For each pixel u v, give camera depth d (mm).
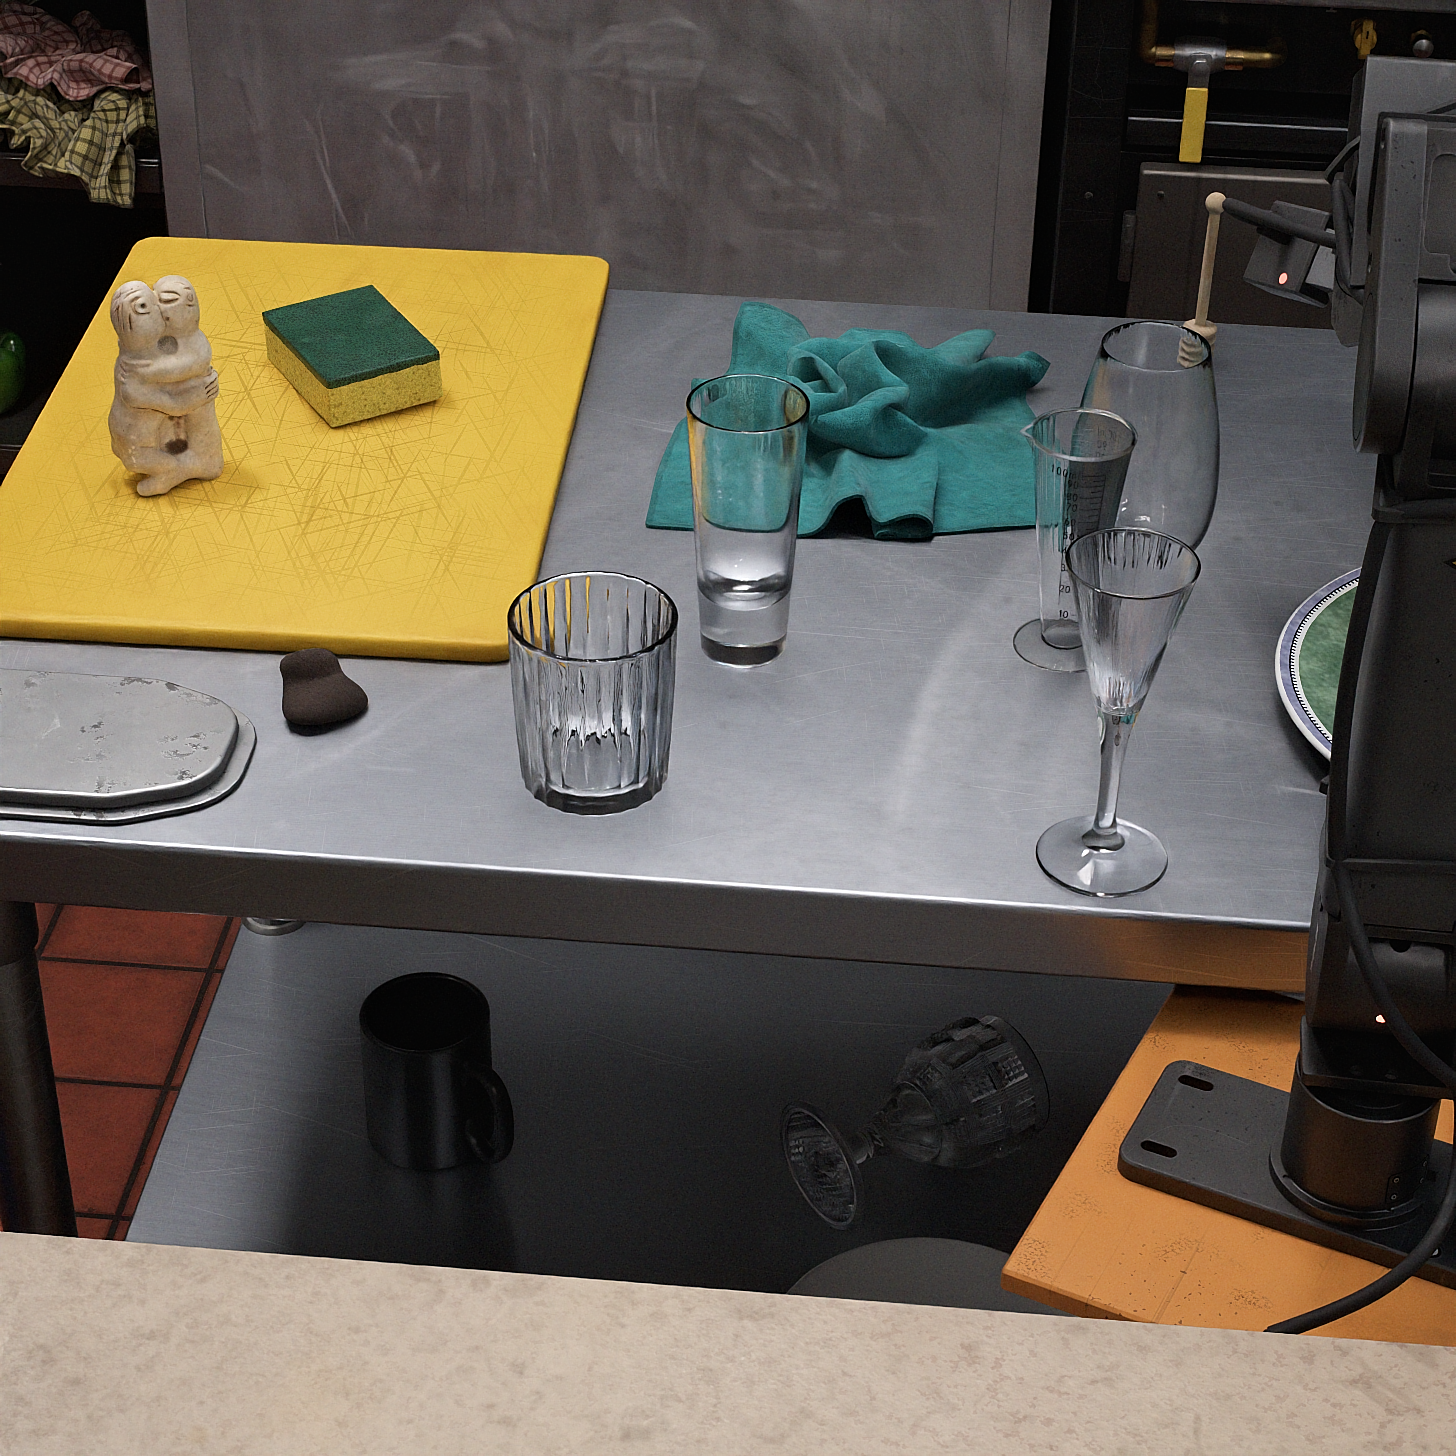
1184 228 2457
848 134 2511
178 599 1525
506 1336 741
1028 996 2043
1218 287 2483
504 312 1798
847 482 1609
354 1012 2019
